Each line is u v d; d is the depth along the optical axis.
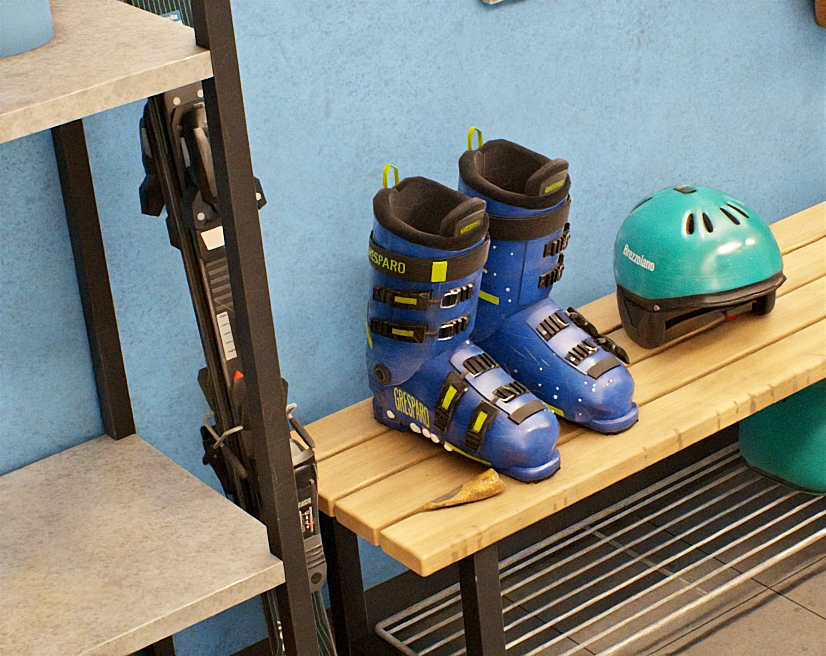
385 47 2.664
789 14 3.110
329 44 2.608
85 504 2.402
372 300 2.533
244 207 2.070
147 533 2.329
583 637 2.955
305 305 2.715
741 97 3.101
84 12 2.155
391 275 2.466
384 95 2.687
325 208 2.686
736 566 3.085
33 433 2.518
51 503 2.412
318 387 2.772
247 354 2.147
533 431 2.464
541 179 2.488
